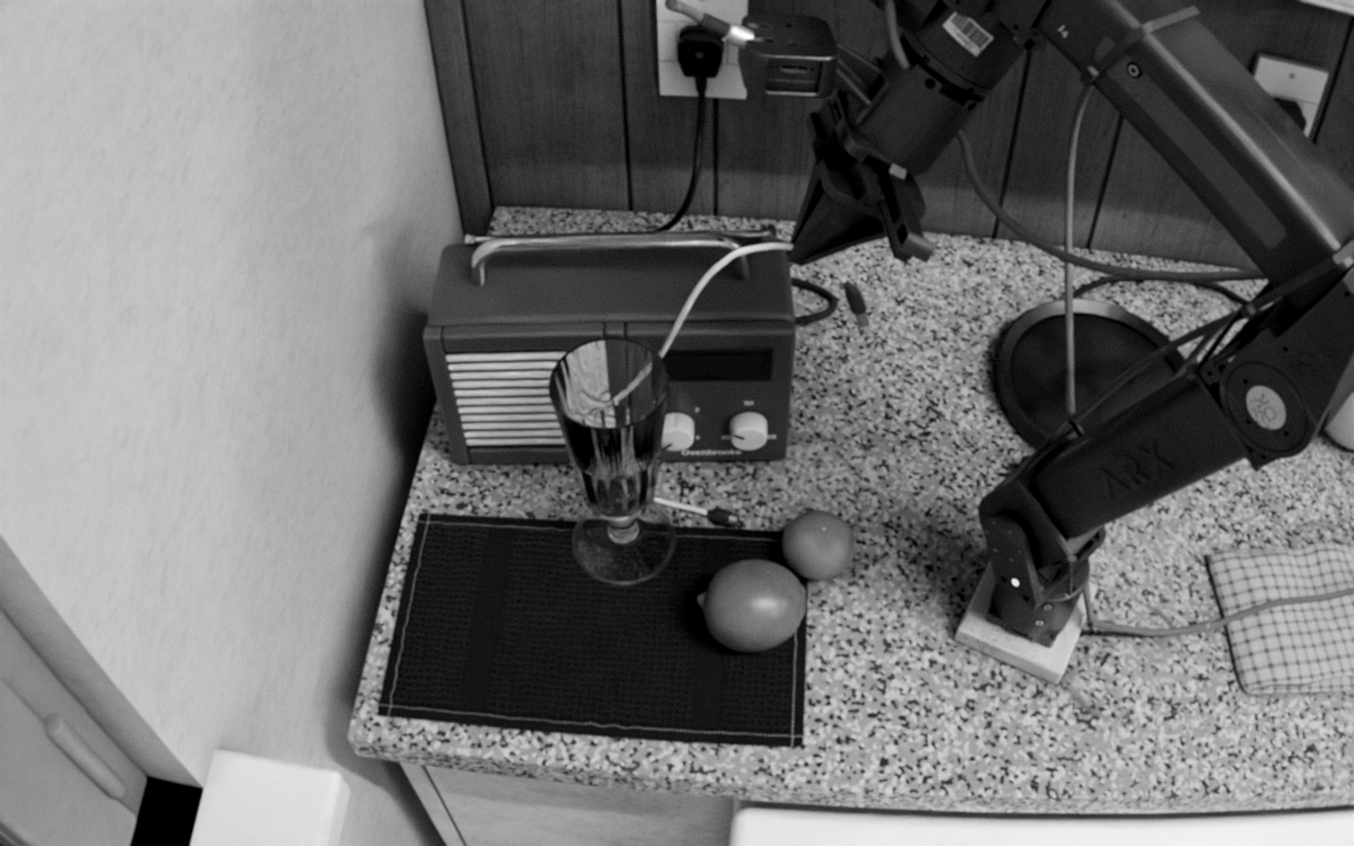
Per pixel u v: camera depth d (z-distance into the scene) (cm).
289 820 64.8
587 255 87.8
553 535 90.9
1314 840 78.4
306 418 80.8
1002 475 93.7
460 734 81.2
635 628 85.9
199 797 65.4
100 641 53.6
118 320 53.7
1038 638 81.9
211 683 67.0
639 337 83.3
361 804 96.4
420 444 109.5
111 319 53.0
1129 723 80.2
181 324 60.8
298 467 80.0
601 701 82.5
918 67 58.8
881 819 82.5
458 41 99.1
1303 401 48.9
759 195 110.1
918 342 102.4
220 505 67.7
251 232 68.7
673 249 88.0
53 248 46.9
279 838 64.1
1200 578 87.3
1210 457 58.2
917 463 94.6
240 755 67.3
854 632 85.6
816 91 59.4
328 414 85.1
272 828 64.4
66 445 49.7
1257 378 50.7
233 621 70.2
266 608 75.5
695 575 88.5
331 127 79.6
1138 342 100.1
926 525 91.0
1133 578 87.5
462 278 86.7
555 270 86.9
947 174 105.3
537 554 89.8
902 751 79.8
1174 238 107.0
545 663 84.3
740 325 83.2
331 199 81.4
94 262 50.7
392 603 87.7
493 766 81.2
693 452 93.4
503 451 93.4
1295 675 80.3
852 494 92.9
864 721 81.3
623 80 101.5
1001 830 81.3
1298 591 84.7
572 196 112.5
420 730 81.4
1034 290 106.2
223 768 66.7
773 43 58.2
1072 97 96.4
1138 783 77.3
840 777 78.9
